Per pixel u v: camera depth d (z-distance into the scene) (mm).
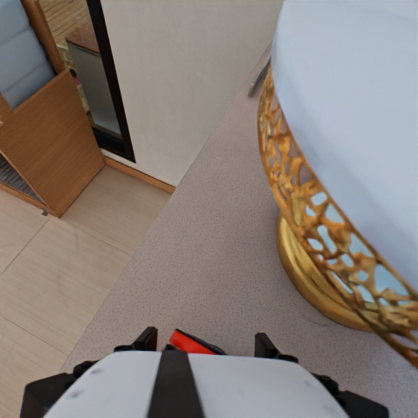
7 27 749
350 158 82
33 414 110
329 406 87
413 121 93
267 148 136
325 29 118
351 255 98
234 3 569
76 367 137
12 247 1163
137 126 1055
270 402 82
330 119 90
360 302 105
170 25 669
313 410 82
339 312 243
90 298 1087
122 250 1197
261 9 556
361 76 103
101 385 91
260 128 152
